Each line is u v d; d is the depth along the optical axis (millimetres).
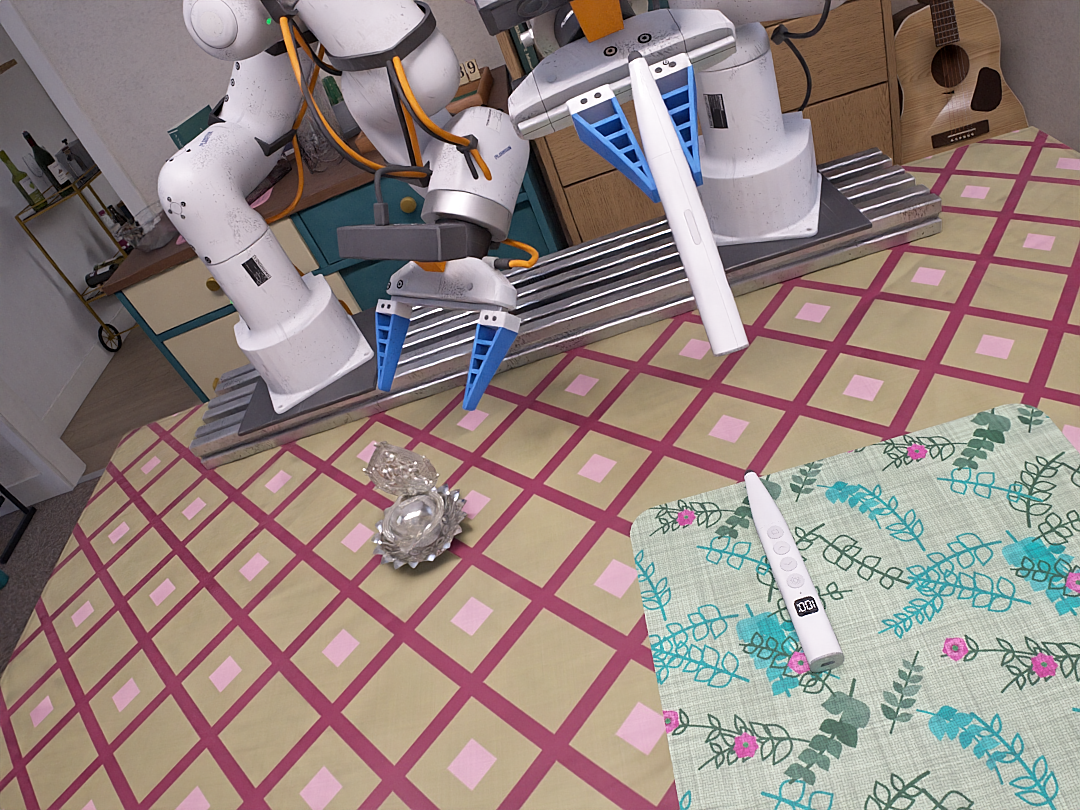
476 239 584
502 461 661
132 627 671
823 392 583
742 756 396
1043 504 436
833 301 663
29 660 690
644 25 390
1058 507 430
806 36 555
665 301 727
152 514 809
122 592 719
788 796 370
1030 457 464
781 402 592
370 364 786
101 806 520
